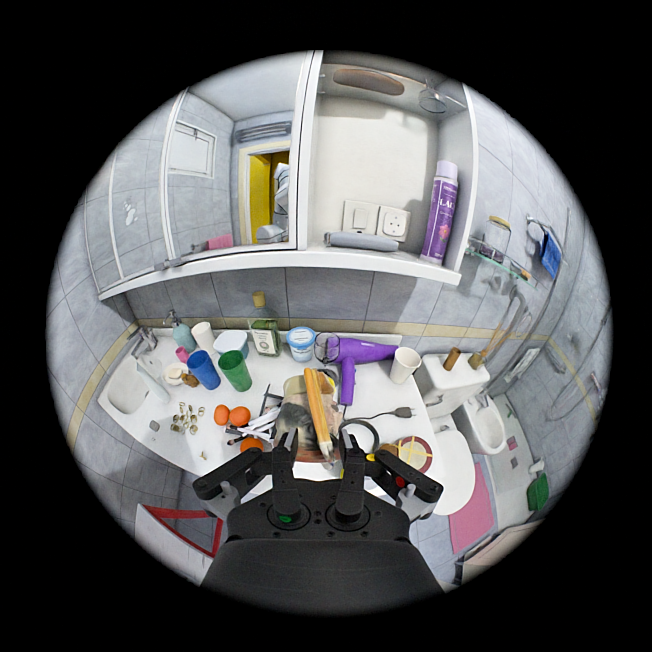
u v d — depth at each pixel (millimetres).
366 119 156
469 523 335
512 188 170
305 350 467
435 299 486
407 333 578
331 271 433
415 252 385
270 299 481
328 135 195
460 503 323
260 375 454
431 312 519
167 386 361
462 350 657
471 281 433
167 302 452
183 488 514
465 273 417
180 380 367
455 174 162
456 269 272
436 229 250
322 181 277
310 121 110
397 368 422
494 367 803
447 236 251
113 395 266
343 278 447
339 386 446
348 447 108
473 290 455
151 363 465
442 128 118
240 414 313
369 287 465
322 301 492
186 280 411
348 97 105
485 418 787
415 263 263
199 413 327
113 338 327
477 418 830
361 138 198
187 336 457
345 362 452
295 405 167
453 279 276
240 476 67
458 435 613
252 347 542
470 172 137
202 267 249
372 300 492
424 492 50
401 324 551
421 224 333
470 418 729
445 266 299
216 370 406
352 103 120
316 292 473
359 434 339
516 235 282
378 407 397
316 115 123
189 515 212
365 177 268
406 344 614
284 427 154
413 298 486
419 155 209
